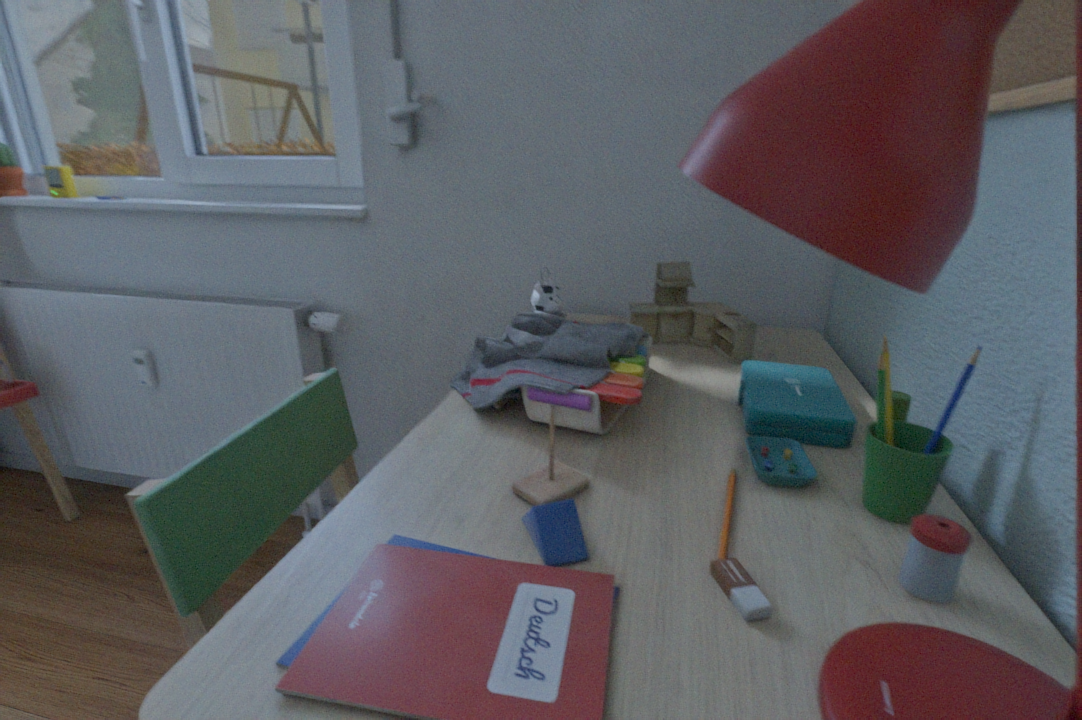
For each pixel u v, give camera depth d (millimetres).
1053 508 462
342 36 1290
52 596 1386
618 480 610
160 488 532
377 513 550
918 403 721
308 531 1614
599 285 1267
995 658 368
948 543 424
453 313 1375
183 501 554
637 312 1043
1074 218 467
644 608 435
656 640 406
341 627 406
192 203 1417
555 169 1207
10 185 1576
